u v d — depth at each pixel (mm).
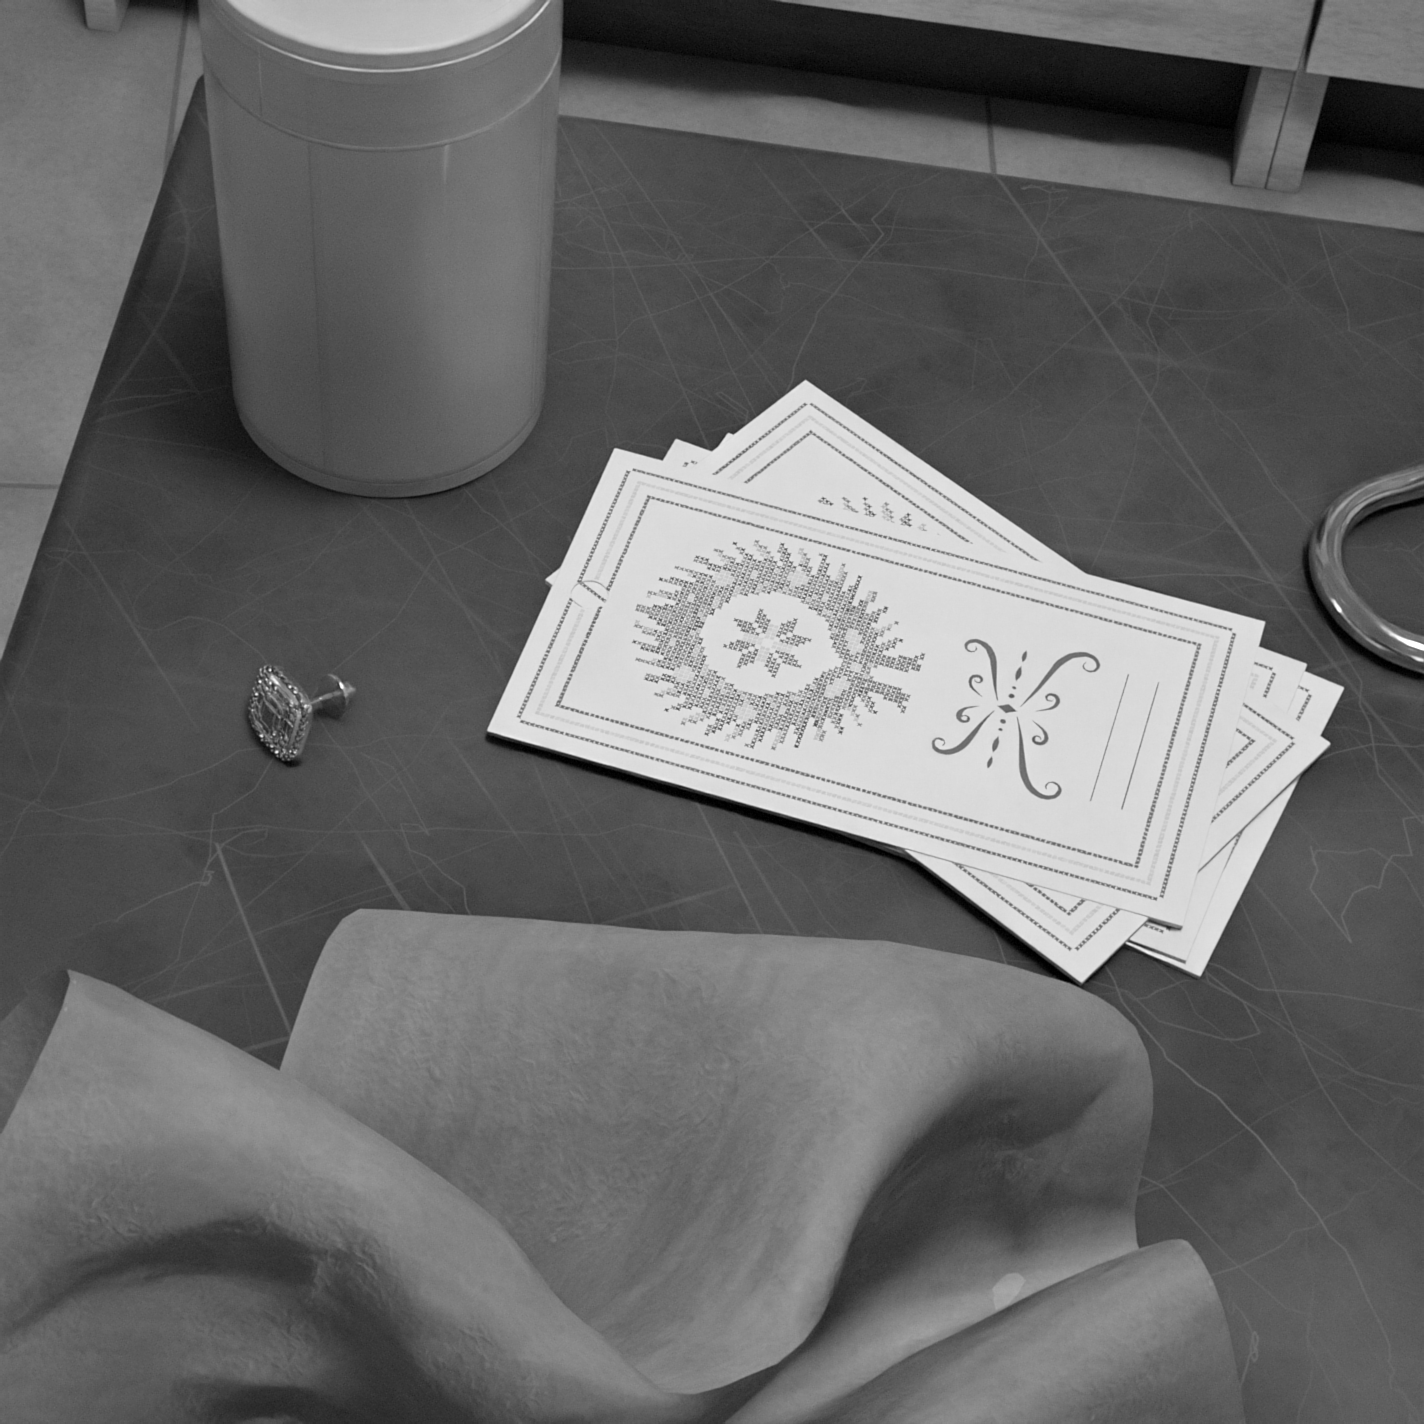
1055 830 407
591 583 427
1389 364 464
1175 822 409
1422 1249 378
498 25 379
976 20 1737
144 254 461
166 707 413
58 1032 291
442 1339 302
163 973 389
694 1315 324
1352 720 424
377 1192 300
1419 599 438
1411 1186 383
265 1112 297
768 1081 337
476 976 353
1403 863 411
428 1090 353
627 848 404
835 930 399
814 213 474
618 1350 326
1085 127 1851
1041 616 428
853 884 403
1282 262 475
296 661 419
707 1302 324
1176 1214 378
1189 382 459
